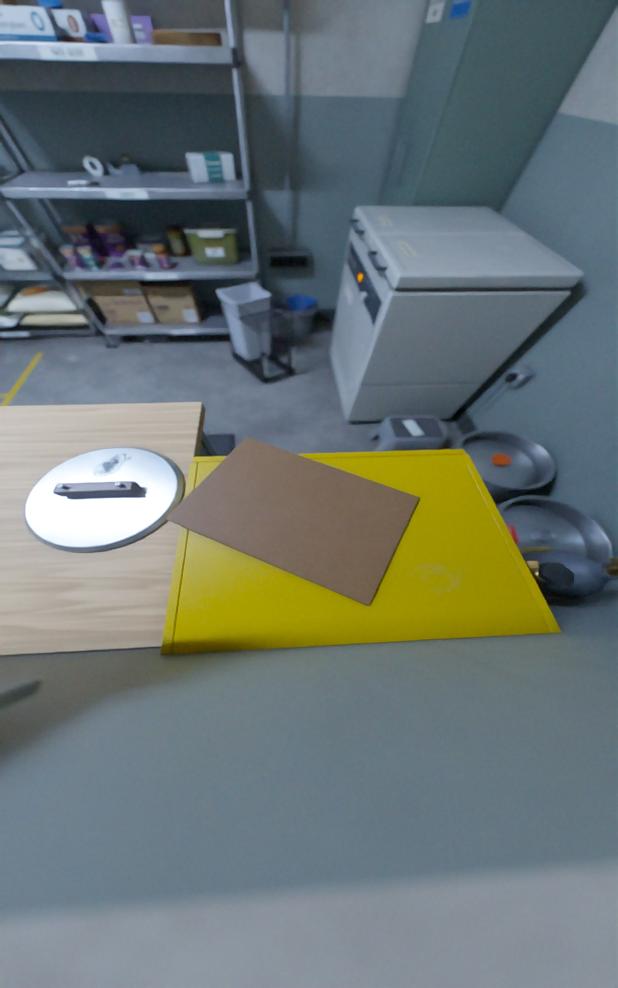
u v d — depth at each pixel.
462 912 0.062
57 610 0.375
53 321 1.945
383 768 0.111
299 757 0.120
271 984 0.053
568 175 1.009
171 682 0.224
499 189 1.237
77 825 0.091
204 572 0.368
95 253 1.684
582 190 0.967
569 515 1.035
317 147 1.415
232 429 1.679
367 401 1.482
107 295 1.812
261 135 1.369
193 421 0.568
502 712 0.151
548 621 0.342
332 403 1.815
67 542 0.414
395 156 1.395
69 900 0.069
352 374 1.452
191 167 1.305
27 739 0.146
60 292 1.854
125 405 0.590
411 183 1.259
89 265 1.607
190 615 0.340
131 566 0.408
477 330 1.082
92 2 1.042
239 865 0.075
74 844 0.084
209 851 0.080
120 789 0.106
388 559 0.376
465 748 0.121
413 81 1.193
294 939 0.059
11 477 0.489
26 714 0.177
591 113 0.927
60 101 1.248
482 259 0.938
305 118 1.325
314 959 0.056
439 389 1.414
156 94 1.242
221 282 2.023
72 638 0.358
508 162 1.157
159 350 2.104
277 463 0.451
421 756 0.117
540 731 0.131
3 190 1.264
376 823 0.086
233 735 0.141
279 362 1.954
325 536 0.389
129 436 0.544
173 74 1.196
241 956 0.057
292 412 1.764
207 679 0.228
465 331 1.084
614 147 0.872
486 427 1.483
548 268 0.906
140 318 1.976
